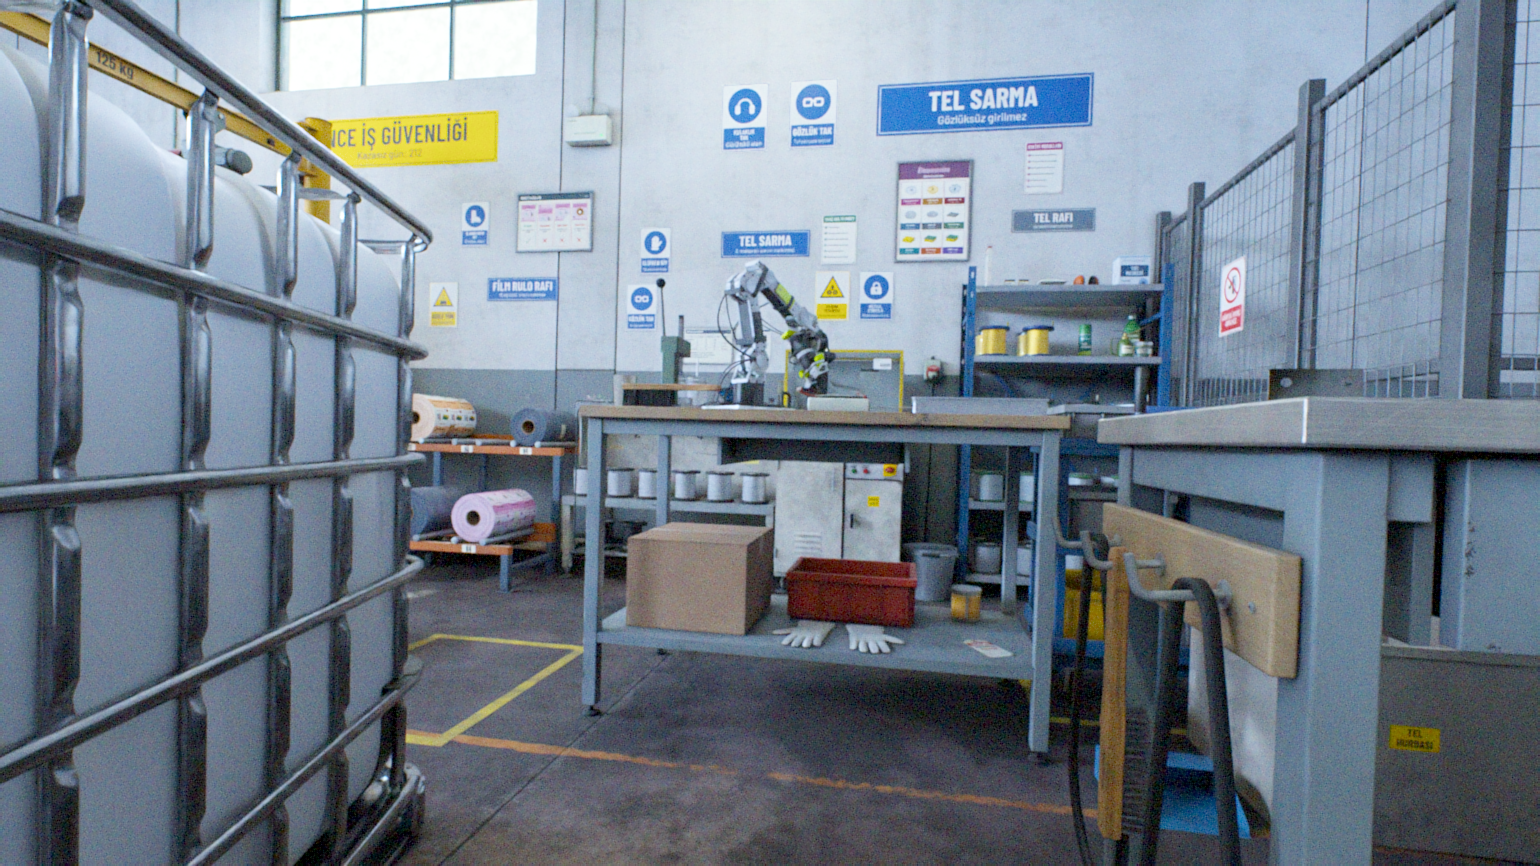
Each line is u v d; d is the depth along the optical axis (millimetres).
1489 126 1677
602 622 2068
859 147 4122
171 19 4979
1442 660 1403
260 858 938
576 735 1842
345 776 1085
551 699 2084
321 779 1057
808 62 4170
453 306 4605
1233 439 504
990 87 3983
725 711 2033
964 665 1788
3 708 566
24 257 574
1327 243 3691
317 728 1042
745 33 4236
